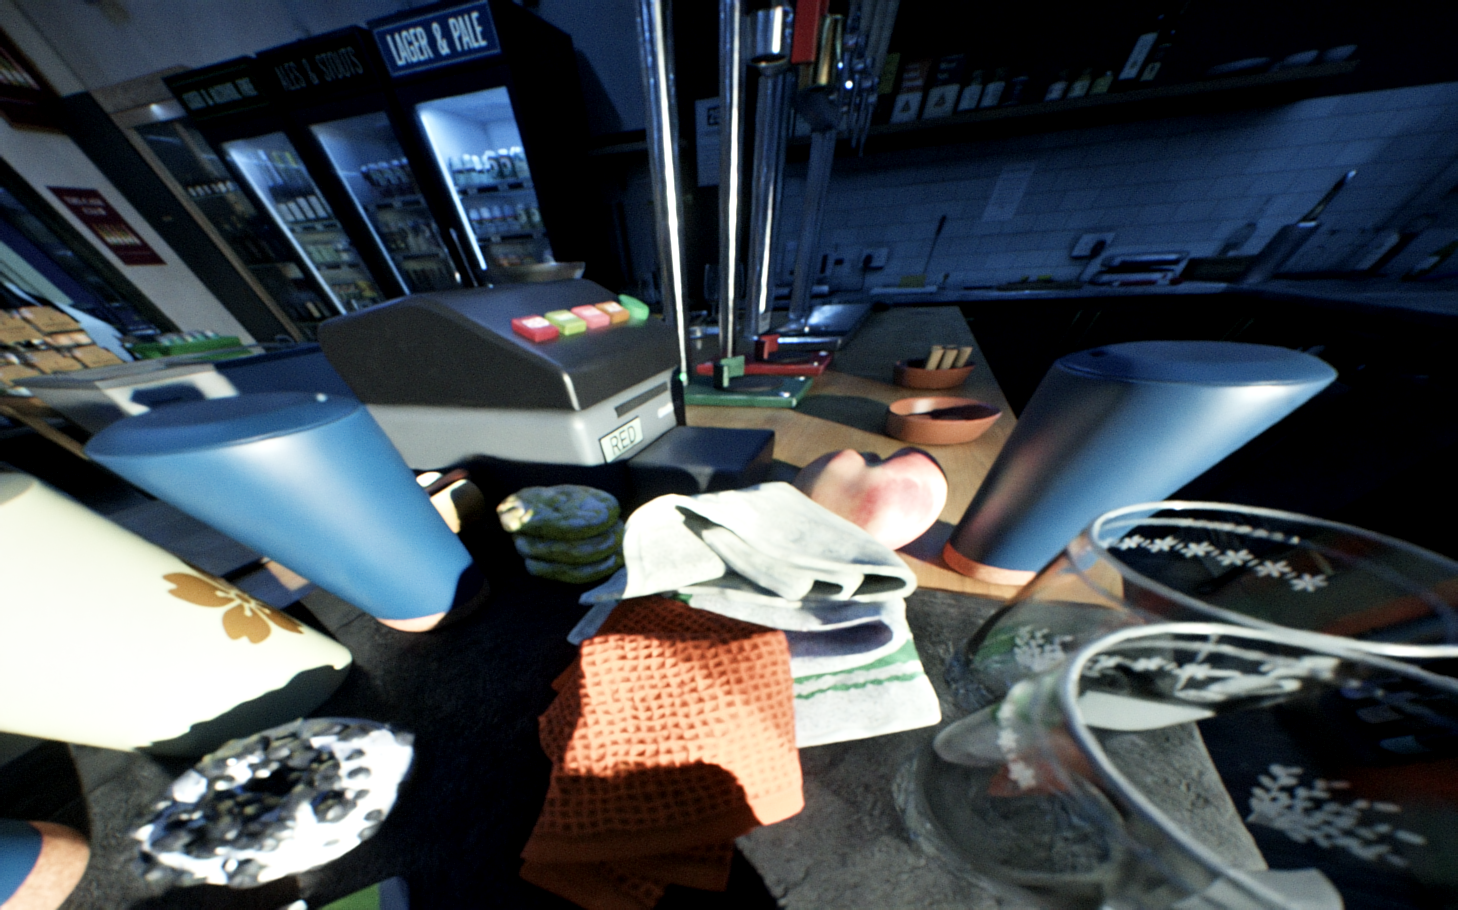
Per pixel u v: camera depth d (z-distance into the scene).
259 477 0.127
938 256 2.141
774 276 0.871
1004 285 1.915
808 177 1.029
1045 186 1.850
